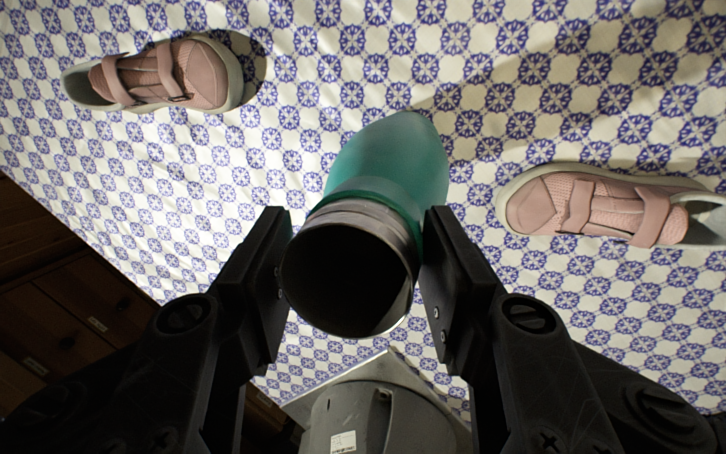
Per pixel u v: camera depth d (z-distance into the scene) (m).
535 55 0.246
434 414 0.418
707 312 0.302
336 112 0.299
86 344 0.910
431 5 0.247
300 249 0.091
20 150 0.410
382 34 0.263
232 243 0.398
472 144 0.284
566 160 0.273
